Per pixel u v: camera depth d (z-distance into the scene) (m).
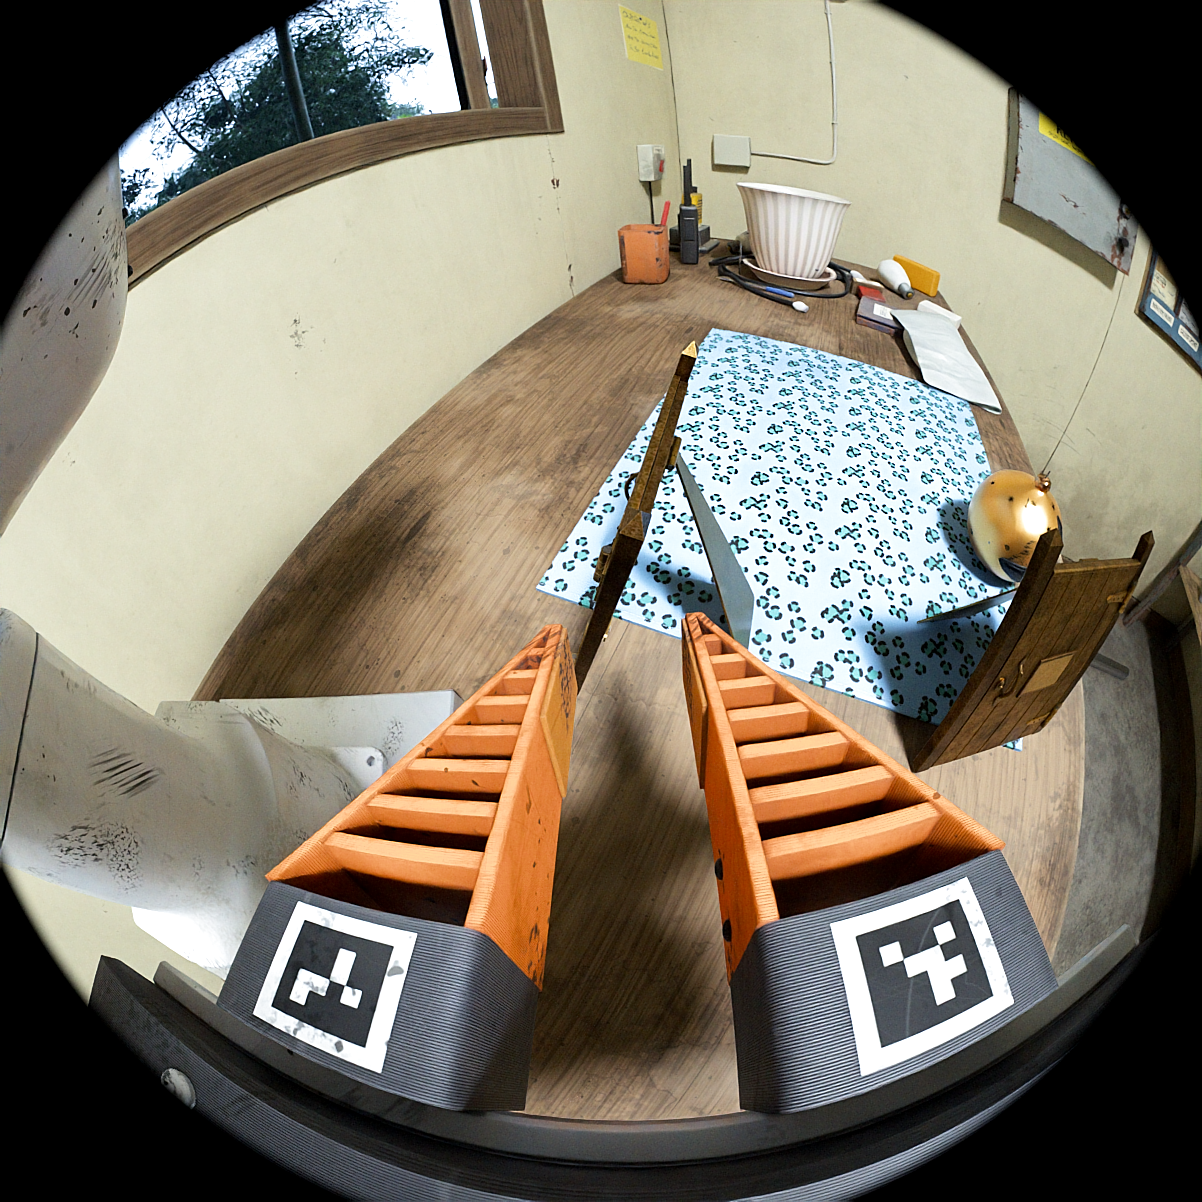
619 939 0.165
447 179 0.316
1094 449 0.672
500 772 0.062
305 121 0.719
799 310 0.504
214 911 0.093
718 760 0.063
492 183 0.369
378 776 0.198
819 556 0.268
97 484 0.158
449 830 0.057
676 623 0.253
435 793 0.066
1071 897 0.482
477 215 0.380
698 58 0.456
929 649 0.221
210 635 0.286
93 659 0.176
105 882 0.052
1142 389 0.427
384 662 0.262
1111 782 0.603
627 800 0.204
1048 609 0.113
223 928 0.092
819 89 0.422
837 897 0.050
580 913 0.174
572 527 0.307
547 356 0.467
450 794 0.066
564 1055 0.130
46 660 0.054
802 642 0.237
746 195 0.473
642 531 0.114
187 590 0.256
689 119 0.624
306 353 0.292
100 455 0.154
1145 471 0.556
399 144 0.240
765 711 0.068
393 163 0.253
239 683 0.264
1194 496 0.413
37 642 0.053
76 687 0.065
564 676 0.097
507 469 0.352
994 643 0.130
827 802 0.052
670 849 0.188
